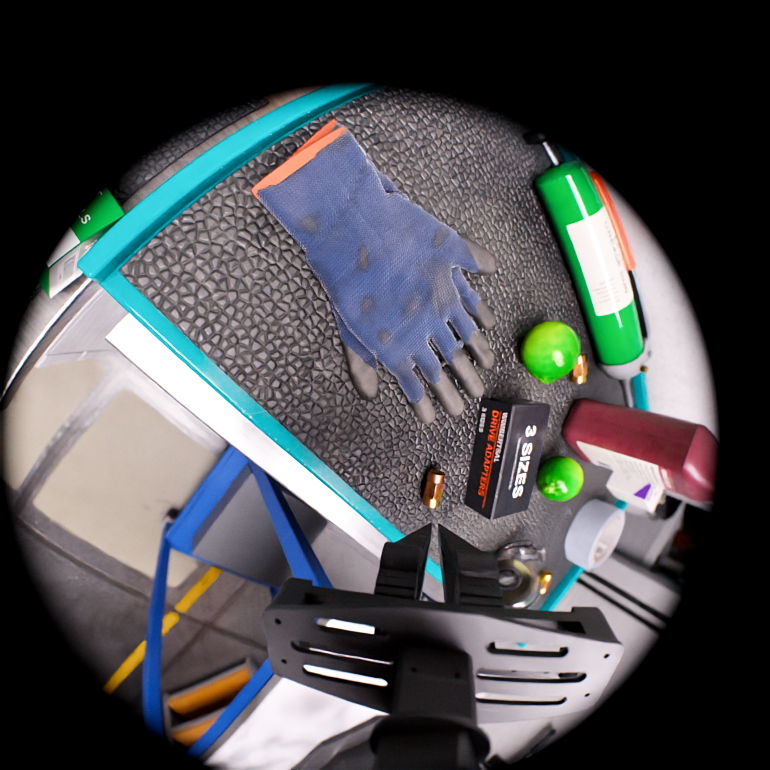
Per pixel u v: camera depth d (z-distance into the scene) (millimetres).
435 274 227
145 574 1150
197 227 174
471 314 275
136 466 1041
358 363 236
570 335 273
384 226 201
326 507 314
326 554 1507
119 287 168
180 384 227
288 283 207
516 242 281
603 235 259
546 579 471
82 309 243
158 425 1040
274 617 131
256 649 1485
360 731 375
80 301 225
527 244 288
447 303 240
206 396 238
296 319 216
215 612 1330
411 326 231
